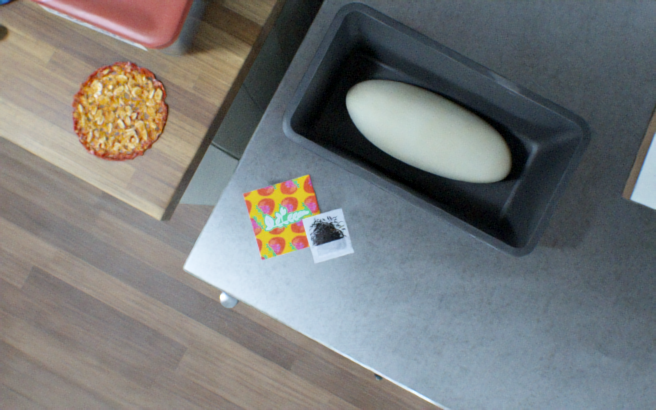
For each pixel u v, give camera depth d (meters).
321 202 0.594
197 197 0.756
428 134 0.555
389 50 0.569
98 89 0.597
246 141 0.875
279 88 0.598
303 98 0.532
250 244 0.593
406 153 0.561
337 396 1.497
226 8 0.601
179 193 0.613
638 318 0.589
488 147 0.559
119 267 1.510
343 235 0.592
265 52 0.716
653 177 0.590
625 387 0.587
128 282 1.508
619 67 0.597
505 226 0.577
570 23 0.599
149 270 1.509
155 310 1.506
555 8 0.600
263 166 0.595
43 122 0.598
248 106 0.773
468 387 0.587
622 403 0.586
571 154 0.528
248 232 0.593
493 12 0.600
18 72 0.600
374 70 0.597
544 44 0.598
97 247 1.511
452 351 0.589
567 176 0.524
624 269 0.591
